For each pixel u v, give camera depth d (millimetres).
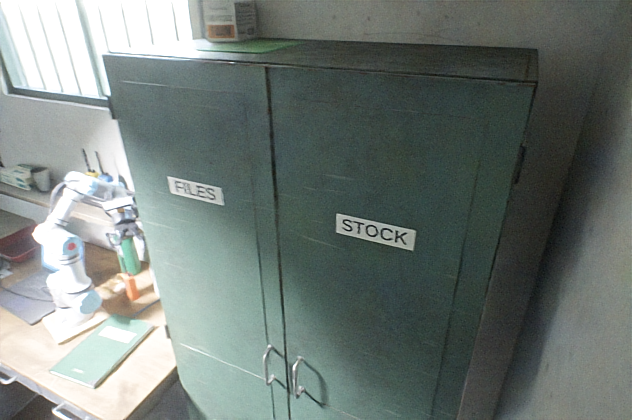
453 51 885
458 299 778
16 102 1902
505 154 627
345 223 813
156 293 1757
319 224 844
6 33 1841
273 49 920
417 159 690
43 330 1588
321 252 875
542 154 1017
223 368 1256
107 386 1358
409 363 903
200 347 1265
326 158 768
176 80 847
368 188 756
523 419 887
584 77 912
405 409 974
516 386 1082
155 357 1466
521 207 1096
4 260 1983
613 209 568
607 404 438
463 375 853
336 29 1106
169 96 872
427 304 812
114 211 1439
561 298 773
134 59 872
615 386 427
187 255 1087
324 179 790
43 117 1860
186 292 1165
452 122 639
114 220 1418
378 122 692
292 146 792
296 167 809
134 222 1445
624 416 390
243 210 923
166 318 1279
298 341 1043
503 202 660
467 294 764
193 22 1294
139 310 1672
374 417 1041
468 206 687
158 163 979
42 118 1867
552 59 923
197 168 929
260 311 1054
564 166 1007
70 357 1443
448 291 777
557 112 964
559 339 718
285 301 998
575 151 966
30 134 1966
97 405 1295
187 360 1332
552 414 655
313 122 747
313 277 918
